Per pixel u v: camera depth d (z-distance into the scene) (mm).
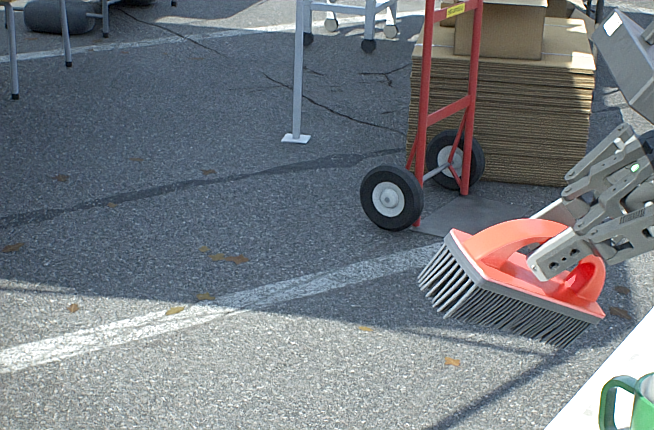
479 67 3923
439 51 3996
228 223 3600
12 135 4329
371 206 3586
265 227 3581
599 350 2908
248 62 5476
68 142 4276
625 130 851
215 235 3507
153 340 2869
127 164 4074
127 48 5649
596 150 856
